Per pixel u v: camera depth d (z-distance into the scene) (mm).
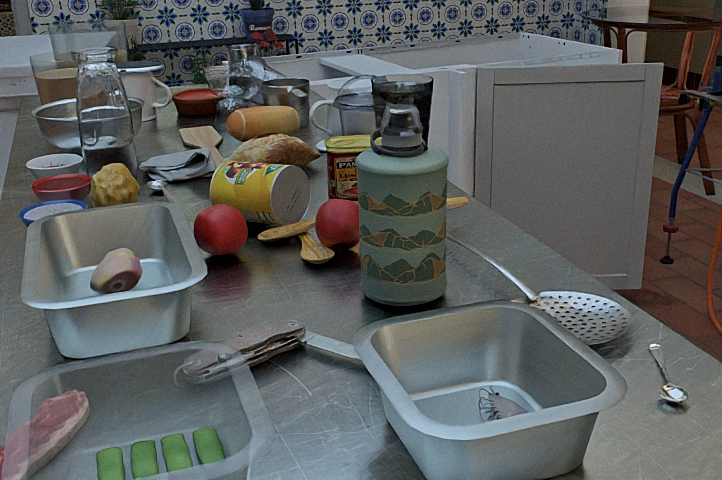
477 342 687
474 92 2498
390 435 633
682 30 3509
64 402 670
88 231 940
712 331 2589
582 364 604
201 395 693
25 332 809
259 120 1399
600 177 2582
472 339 685
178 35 3891
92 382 717
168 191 1215
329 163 1113
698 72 5786
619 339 763
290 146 1278
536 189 2598
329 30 4111
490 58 3113
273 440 631
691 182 3978
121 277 856
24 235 1060
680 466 588
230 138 1496
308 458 609
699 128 2865
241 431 643
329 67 2854
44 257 851
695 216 3544
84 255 944
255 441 630
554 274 902
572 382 616
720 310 2721
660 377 700
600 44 4329
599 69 2456
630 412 653
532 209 2622
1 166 2366
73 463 611
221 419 659
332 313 829
